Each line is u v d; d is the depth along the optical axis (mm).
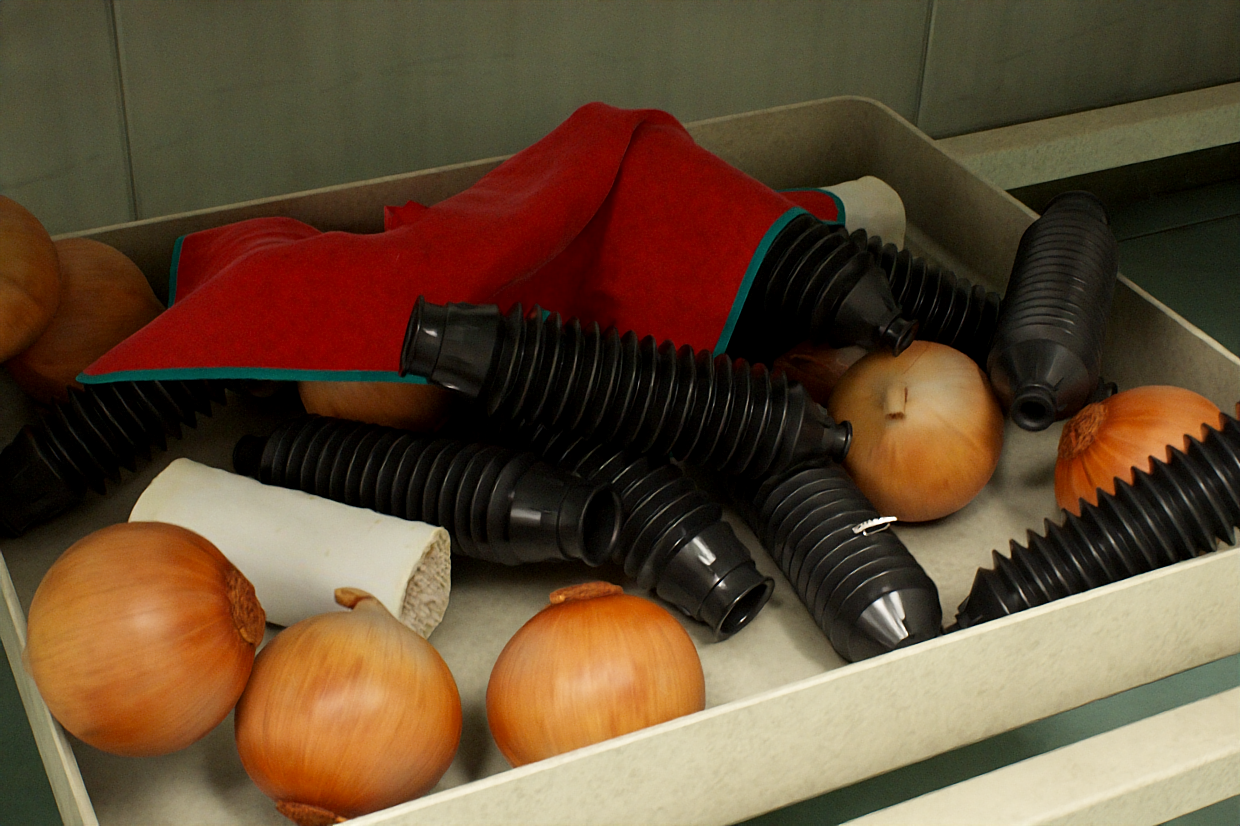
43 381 870
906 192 1083
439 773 669
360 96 1253
